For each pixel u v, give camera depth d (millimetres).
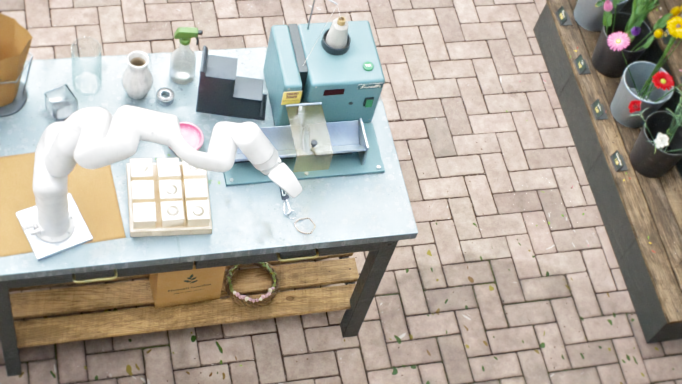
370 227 3741
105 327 4131
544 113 5281
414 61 5309
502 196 4998
